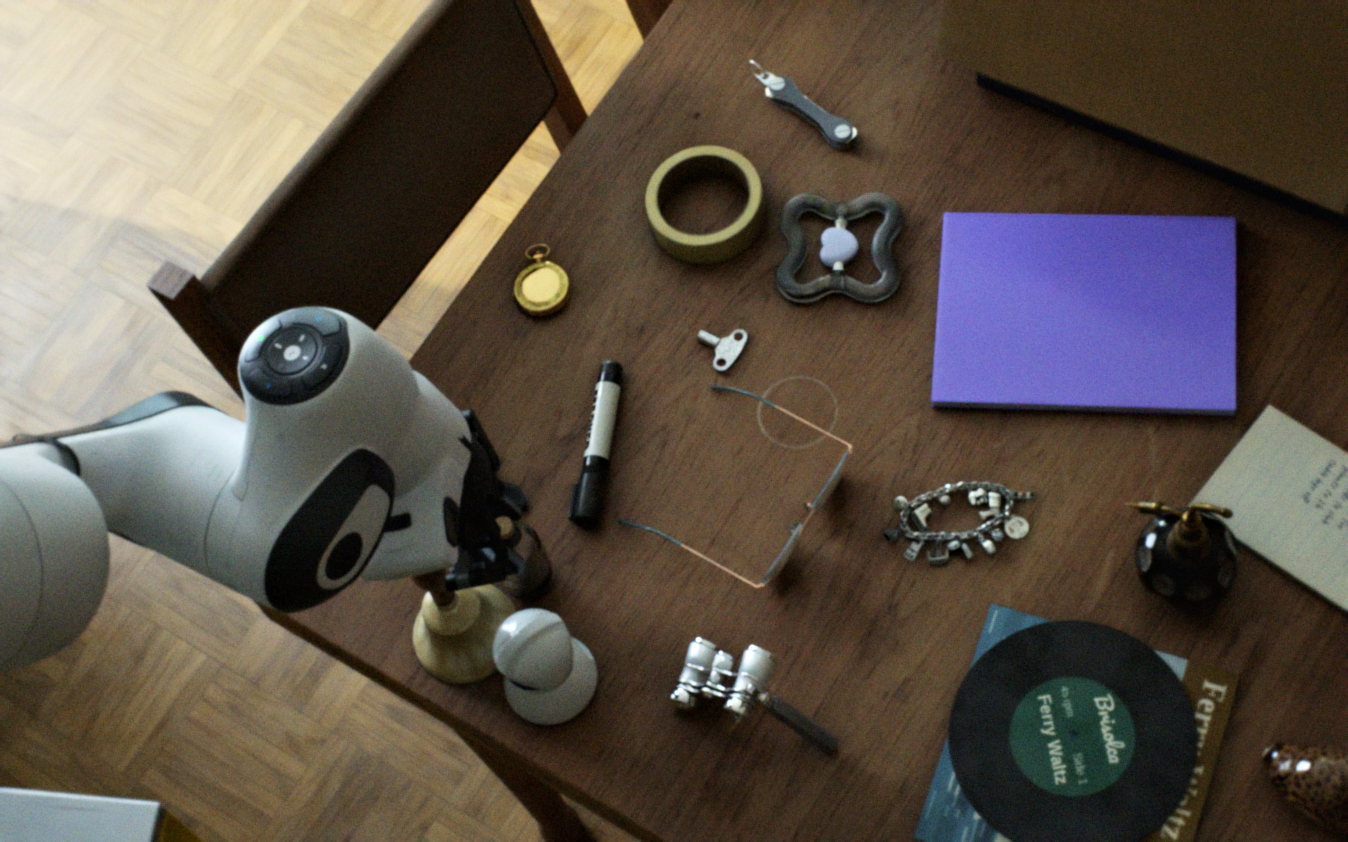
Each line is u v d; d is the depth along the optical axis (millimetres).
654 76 1905
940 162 1827
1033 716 1594
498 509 1628
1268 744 1571
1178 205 1778
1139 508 1570
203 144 2881
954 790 1580
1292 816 1546
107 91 2942
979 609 1647
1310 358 1701
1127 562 1647
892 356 1752
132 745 2513
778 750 1619
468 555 1540
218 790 2474
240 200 2833
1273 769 1546
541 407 1775
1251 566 1633
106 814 1644
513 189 2783
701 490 1722
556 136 2054
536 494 1740
